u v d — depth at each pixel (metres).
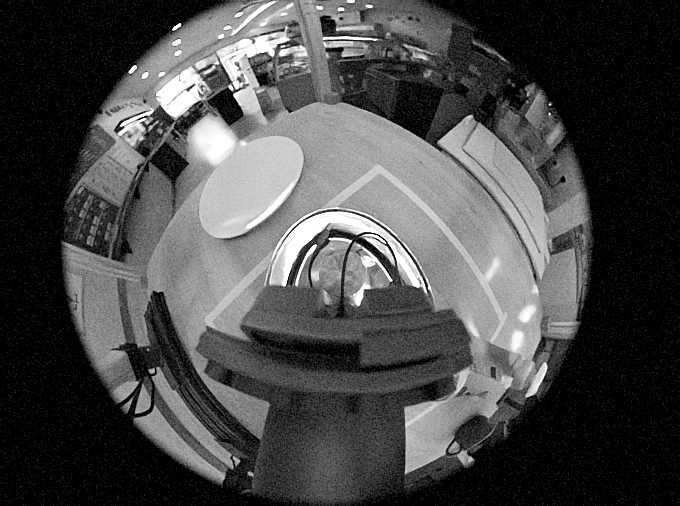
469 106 1.792
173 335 0.192
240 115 2.145
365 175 0.244
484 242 0.182
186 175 1.919
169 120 1.889
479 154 0.207
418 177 0.232
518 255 0.153
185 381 0.128
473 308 0.158
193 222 0.279
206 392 0.147
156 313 0.179
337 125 0.298
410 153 0.250
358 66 0.874
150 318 0.186
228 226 0.236
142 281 0.242
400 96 0.754
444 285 0.179
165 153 1.414
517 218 0.167
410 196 0.224
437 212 0.211
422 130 1.114
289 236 0.212
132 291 0.448
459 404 0.093
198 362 0.183
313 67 0.224
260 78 2.536
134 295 0.453
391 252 0.191
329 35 0.484
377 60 0.681
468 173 0.239
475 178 0.231
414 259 0.177
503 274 0.156
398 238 0.186
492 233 0.182
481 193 0.206
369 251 0.208
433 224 0.206
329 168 0.258
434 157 0.242
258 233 0.240
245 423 0.131
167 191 1.612
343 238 0.218
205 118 3.177
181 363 0.155
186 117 2.790
